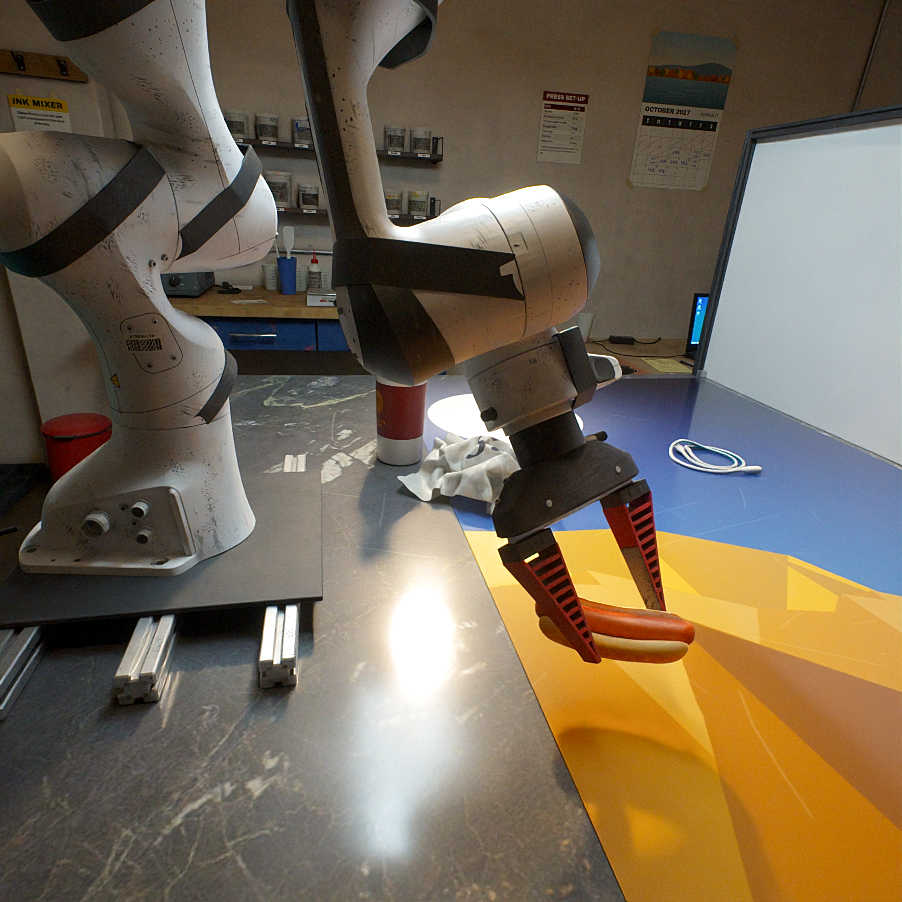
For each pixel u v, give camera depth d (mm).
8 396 2736
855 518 863
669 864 389
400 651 557
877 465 1061
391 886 368
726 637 600
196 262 558
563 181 2836
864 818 428
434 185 2733
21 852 379
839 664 574
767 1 2713
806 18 2772
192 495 593
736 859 395
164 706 486
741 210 1450
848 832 418
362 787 428
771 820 422
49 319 2498
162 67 461
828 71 2882
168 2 447
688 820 417
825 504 901
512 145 2732
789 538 797
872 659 584
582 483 481
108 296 502
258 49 2416
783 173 1321
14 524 2415
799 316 1284
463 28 2522
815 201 1239
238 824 399
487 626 597
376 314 359
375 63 381
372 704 497
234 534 642
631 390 1436
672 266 3106
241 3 2351
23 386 2732
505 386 464
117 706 484
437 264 359
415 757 453
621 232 2984
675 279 3137
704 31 2708
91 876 367
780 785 448
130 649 501
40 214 445
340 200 360
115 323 519
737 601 658
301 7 340
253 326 2279
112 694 495
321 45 343
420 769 443
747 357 1440
